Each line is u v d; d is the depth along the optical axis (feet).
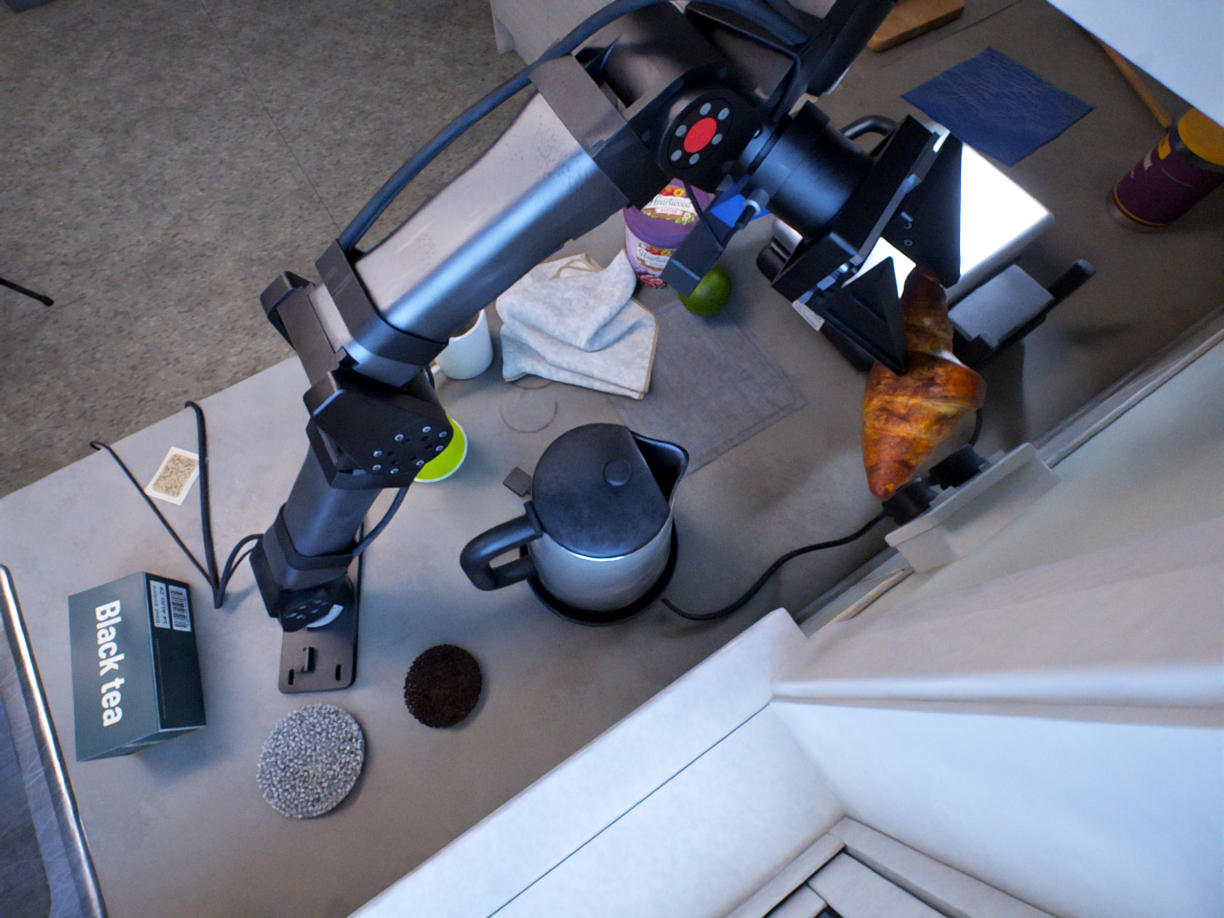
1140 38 0.496
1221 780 0.395
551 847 1.206
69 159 6.882
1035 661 0.548
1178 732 0.405
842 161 1.111
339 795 1.967
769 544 2.314
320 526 1.514
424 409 1.226
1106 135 3.188
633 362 2.585
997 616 0.683
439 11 7.991
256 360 5.944
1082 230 2.938
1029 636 0.592
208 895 1.859
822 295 1.254
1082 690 0.492
